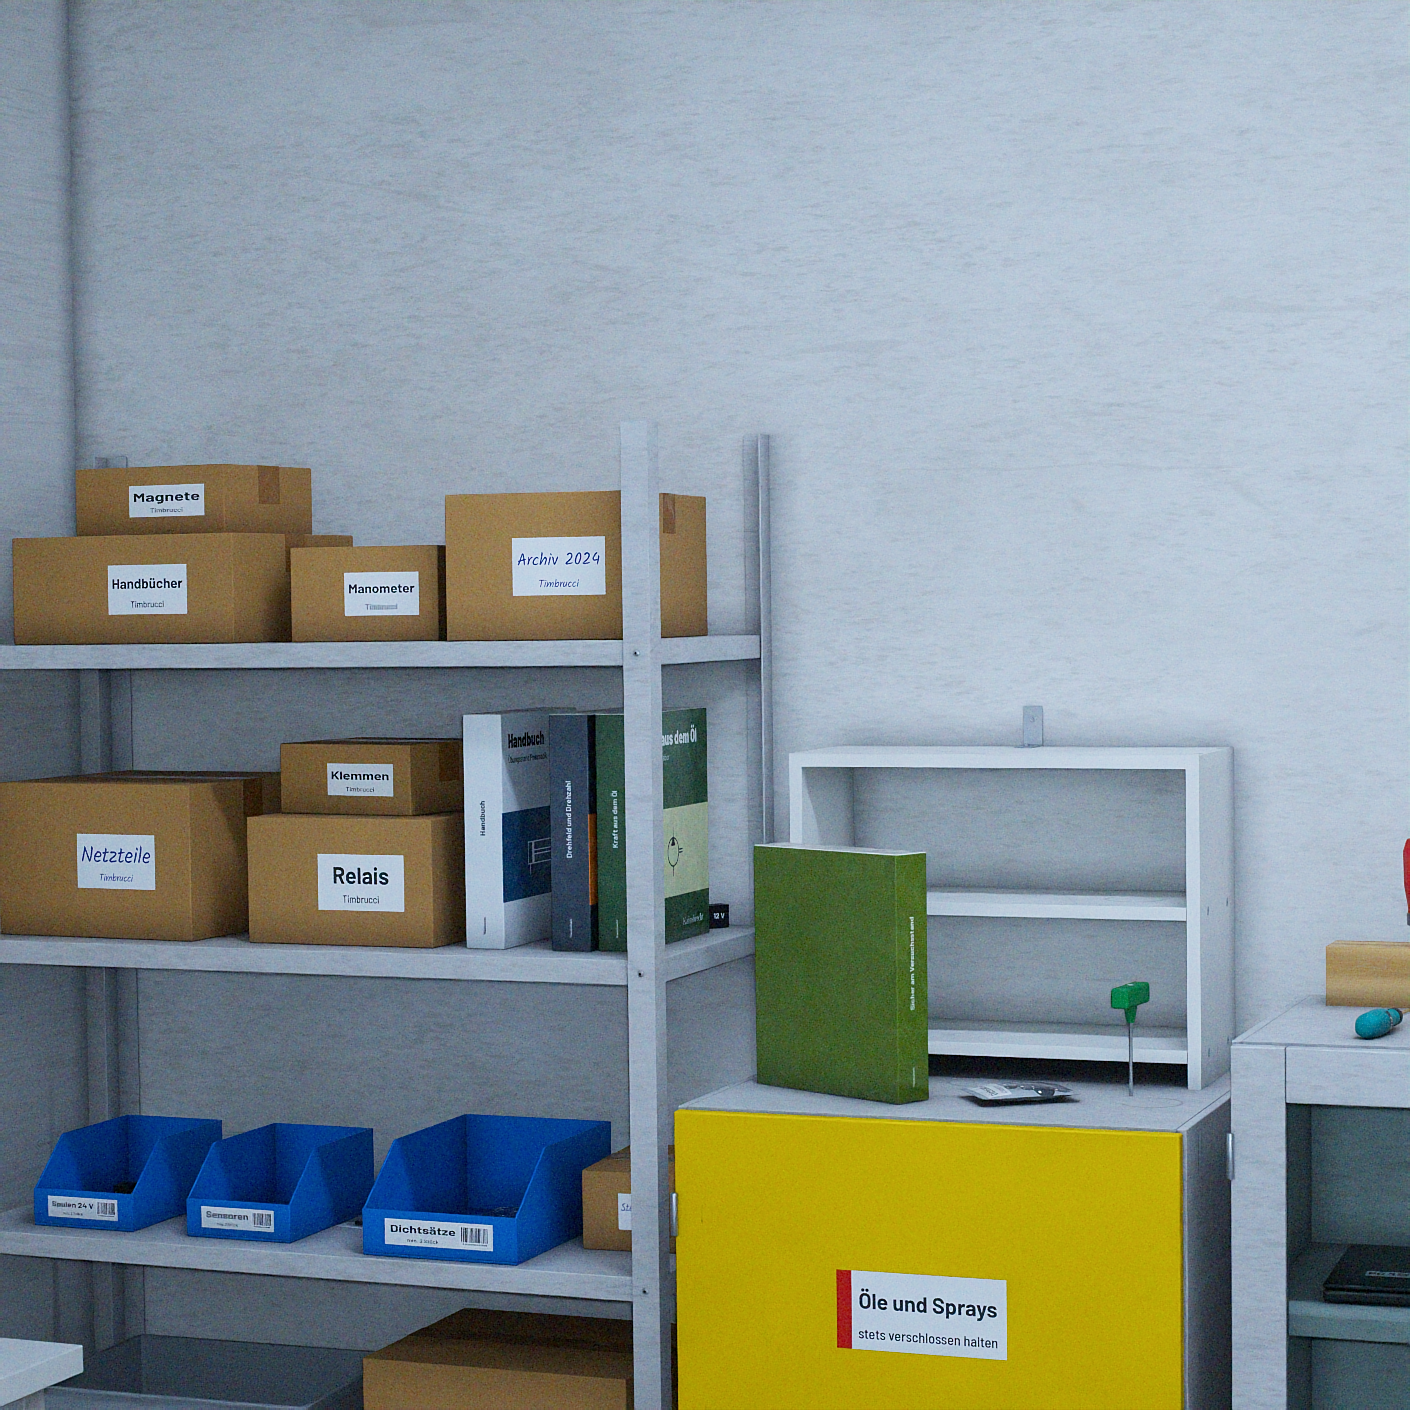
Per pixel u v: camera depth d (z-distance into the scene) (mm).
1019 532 4001
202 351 4417
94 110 4467
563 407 4222
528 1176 4166
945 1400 3551
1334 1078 3380
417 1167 4060
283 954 3931
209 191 4405
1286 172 3863
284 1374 4344
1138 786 3957
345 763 4022
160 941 4043
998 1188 3520
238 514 4086
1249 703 3903
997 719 4020
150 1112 4490
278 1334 4428
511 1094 4284
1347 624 3856
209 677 4431
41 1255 4076
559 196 4213
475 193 4258
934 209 4027
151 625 4045
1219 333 3900
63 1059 4465
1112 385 3951
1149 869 3956
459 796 4077
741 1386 3640
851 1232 3585
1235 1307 3428
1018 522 4001
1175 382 3922
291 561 4008
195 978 4456
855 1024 3706
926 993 3687
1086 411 3964
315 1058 4391
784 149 4097
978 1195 3529
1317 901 3881
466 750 3903
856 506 4078
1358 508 3846
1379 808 3849
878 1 4044
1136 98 3927
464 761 3905
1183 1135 3465
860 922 3695
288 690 4386
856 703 4088
